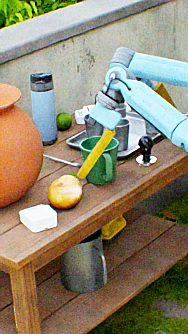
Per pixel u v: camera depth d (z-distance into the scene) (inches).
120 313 125.05
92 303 105.76
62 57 121.92
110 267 113.72
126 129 105.93
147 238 120.62
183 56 148.99
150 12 137.46
